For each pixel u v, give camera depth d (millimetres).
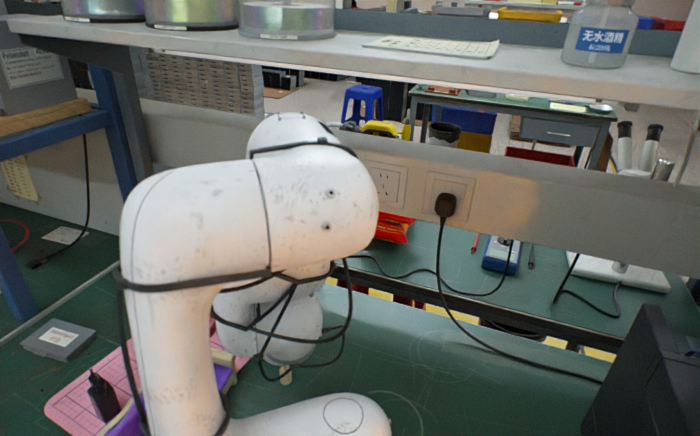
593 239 696
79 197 1061
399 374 730
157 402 258
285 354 503
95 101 980
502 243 1095
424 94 2647
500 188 713
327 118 4706
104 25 600
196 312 263
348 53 466
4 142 710
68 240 1046
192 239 245
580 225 693
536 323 924
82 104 855
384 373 731
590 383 729
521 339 814
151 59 4120
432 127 3151
